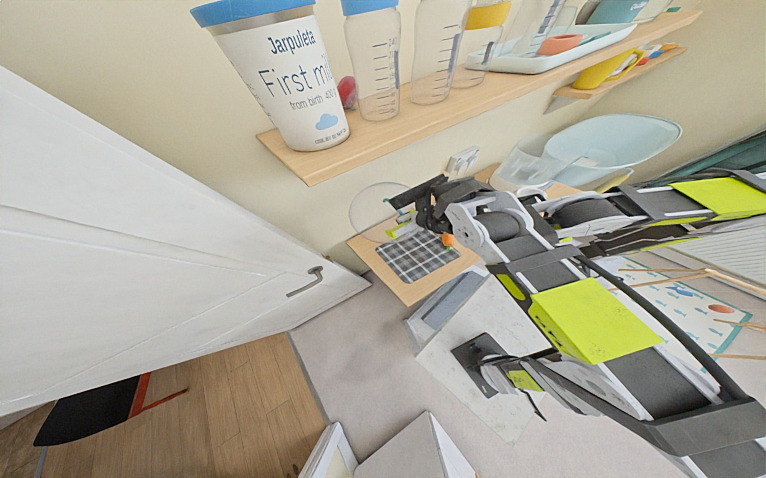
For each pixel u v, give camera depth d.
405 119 0.241
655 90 0.868
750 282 1.070
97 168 0.130
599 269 0.152
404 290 0.599
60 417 0.876
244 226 0.247
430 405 0.991
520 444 0.871
